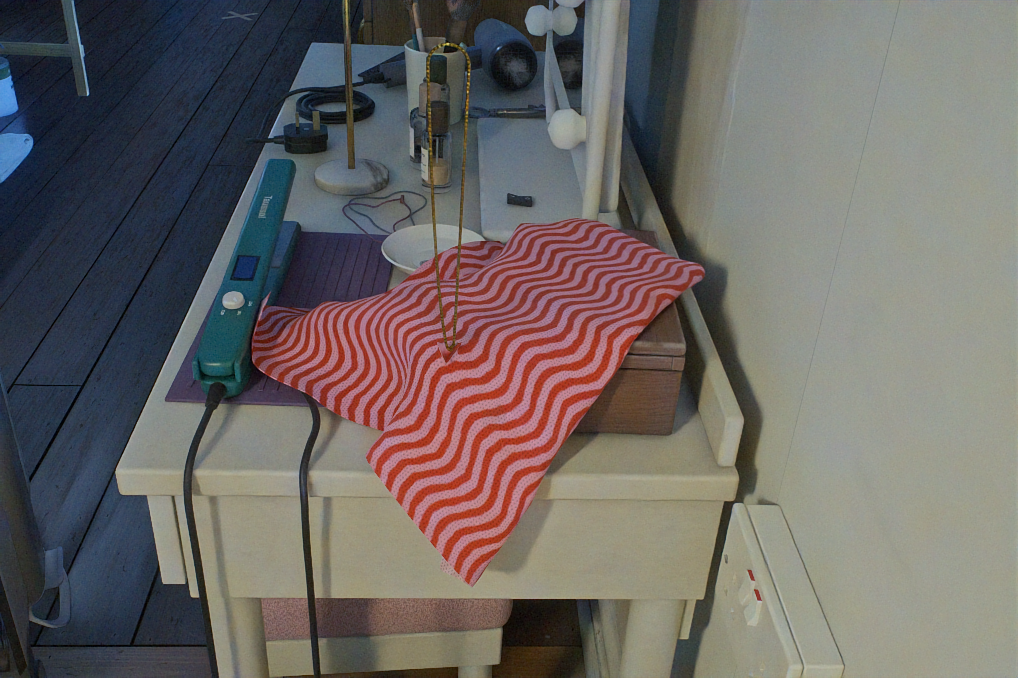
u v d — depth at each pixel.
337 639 1.045
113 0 4.698
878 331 0.556
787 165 0.712
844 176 0.608
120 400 2.027
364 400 0.761
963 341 0.464
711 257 0.913
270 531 0.744
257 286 0.814
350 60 1.066
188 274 2.487
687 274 0.782
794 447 0.686
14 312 2.294
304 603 1.006
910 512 0.513
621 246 0.836
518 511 0.696
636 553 0.772
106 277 2.454
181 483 0.702
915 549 0.507
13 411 1.980
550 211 1.045
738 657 0.688
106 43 4.109
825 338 0.634
